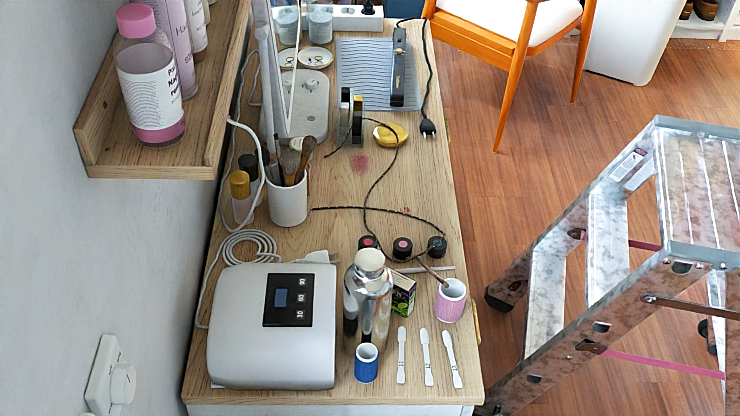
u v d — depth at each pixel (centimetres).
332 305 106.2
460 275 122.8
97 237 71.6
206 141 70.6
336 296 118.6
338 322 114.8
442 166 143.0
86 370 68.9
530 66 306.2
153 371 93.7
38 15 56.9
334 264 123.5
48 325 59.7
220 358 101.8
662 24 275.1
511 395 171.2
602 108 286.5
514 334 206.0
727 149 151.4
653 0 270.4
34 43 56.3
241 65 170.0
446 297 111.4
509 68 246.4
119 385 71.1
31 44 55.7
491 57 249.0
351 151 145.2
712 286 184.0
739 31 326.1
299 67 166.0
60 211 62.1
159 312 96.5
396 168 142.0
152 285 92.7
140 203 86.8
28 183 55.6
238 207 126.1
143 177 68.6
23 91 54.5
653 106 288.9
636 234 236.7
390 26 180.7
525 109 283.9
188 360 108.7
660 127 154.9
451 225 131.3
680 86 300.0
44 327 58.9
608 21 284.6
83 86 67.1
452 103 284.9
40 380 58.2
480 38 248.5
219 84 77.5
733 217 136.6
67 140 63.4
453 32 254.3
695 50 321.1
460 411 108.9
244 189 123.2
